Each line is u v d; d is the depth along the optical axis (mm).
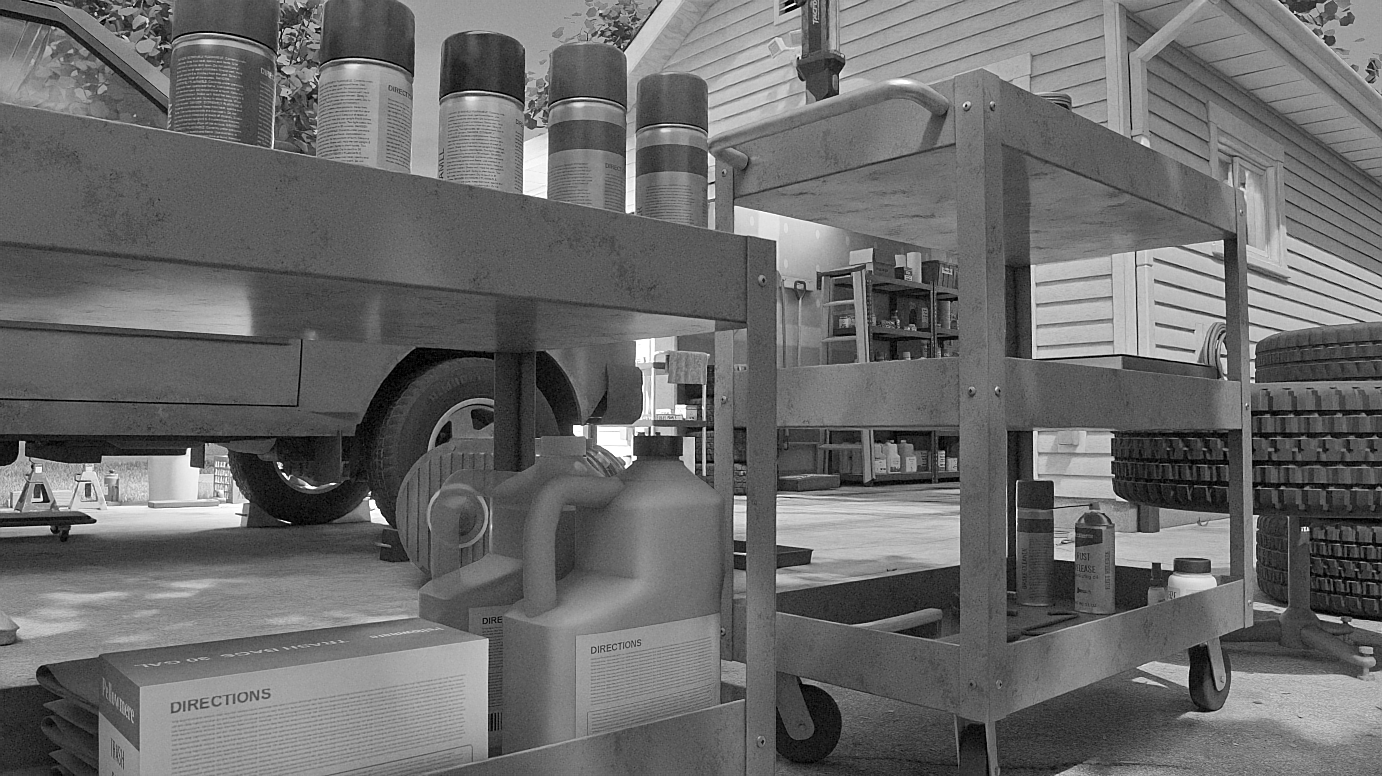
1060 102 1402
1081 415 1165
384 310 764
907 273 8833
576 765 715
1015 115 1091
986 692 1013
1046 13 4757
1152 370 1386
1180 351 4791
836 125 1198
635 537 802
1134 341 4418
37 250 507
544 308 750
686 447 6273
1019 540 1717
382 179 633
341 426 3148
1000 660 1028
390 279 634
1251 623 1509
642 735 756
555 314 788
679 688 812
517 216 699
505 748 788
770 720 843
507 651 790
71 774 772
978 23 5035
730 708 817
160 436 3136
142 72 2864
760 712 836
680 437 866
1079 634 1147
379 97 663
